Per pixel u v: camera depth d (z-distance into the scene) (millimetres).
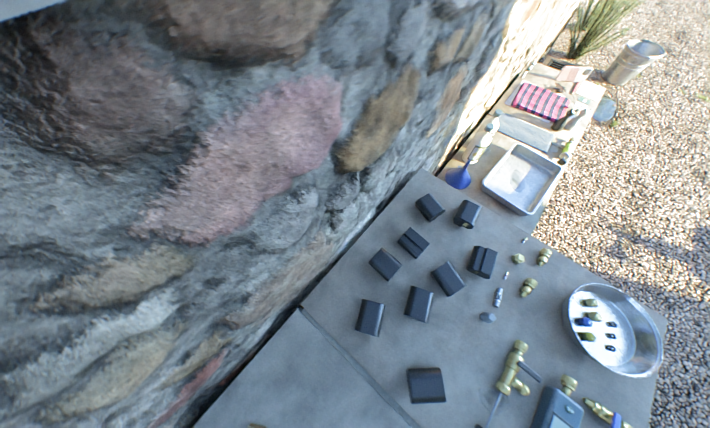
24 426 155
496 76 770
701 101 1889
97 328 148
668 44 2276
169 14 87
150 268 150
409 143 451
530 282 430
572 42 2041
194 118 118
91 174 103
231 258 223
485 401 362
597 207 1426
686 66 2101
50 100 79
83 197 107
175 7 87
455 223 503
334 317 419
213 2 94
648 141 1673
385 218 512
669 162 1591
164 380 252
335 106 198
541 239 1340
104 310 148
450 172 932
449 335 404
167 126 111
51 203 99
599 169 1568
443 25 284
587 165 1588
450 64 376
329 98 187
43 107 80
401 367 383
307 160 208
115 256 132
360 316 392
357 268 461
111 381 182
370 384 378
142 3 81
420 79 326
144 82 94
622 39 2326
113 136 97
